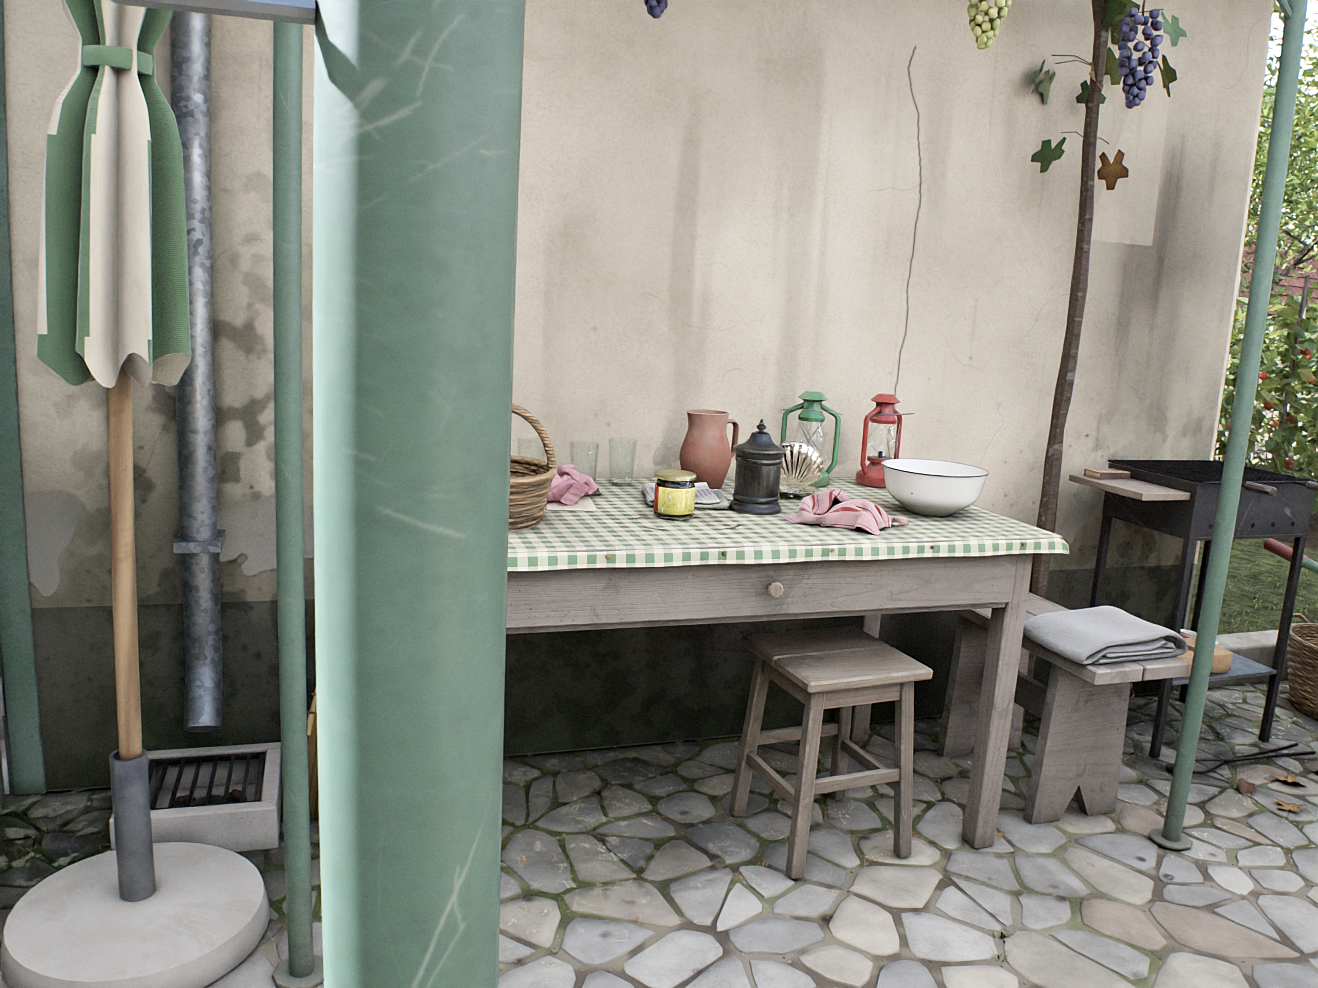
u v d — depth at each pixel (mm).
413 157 212
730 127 2480
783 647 2229
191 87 1998
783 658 2158
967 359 2823
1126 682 2213
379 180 212
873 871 2158
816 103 2538
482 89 216
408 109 210
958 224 2732
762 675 2278
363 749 237
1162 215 2942
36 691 2213
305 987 1678
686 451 2403
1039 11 2686
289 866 1661
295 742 1620
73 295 1540
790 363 2654
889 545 1984
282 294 1486
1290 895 2126
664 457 2593
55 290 1527
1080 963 1866
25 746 2226
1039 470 2976
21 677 2197
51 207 1504
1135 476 2864
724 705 2789
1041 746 2373
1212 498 2676
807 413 2533
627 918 1950
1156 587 3214
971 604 2133
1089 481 2810
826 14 2500
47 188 1497
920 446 2829
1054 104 2756
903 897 2064
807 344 2658
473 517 234
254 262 2200
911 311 2737
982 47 2045
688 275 2519
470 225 220
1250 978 1838
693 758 2677
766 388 2646
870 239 2658
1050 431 2842
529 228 2374
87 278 1499
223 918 1756
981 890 2103
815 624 2831
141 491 2215
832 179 2591
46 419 2127
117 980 1581
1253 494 2722
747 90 2475
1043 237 2826
